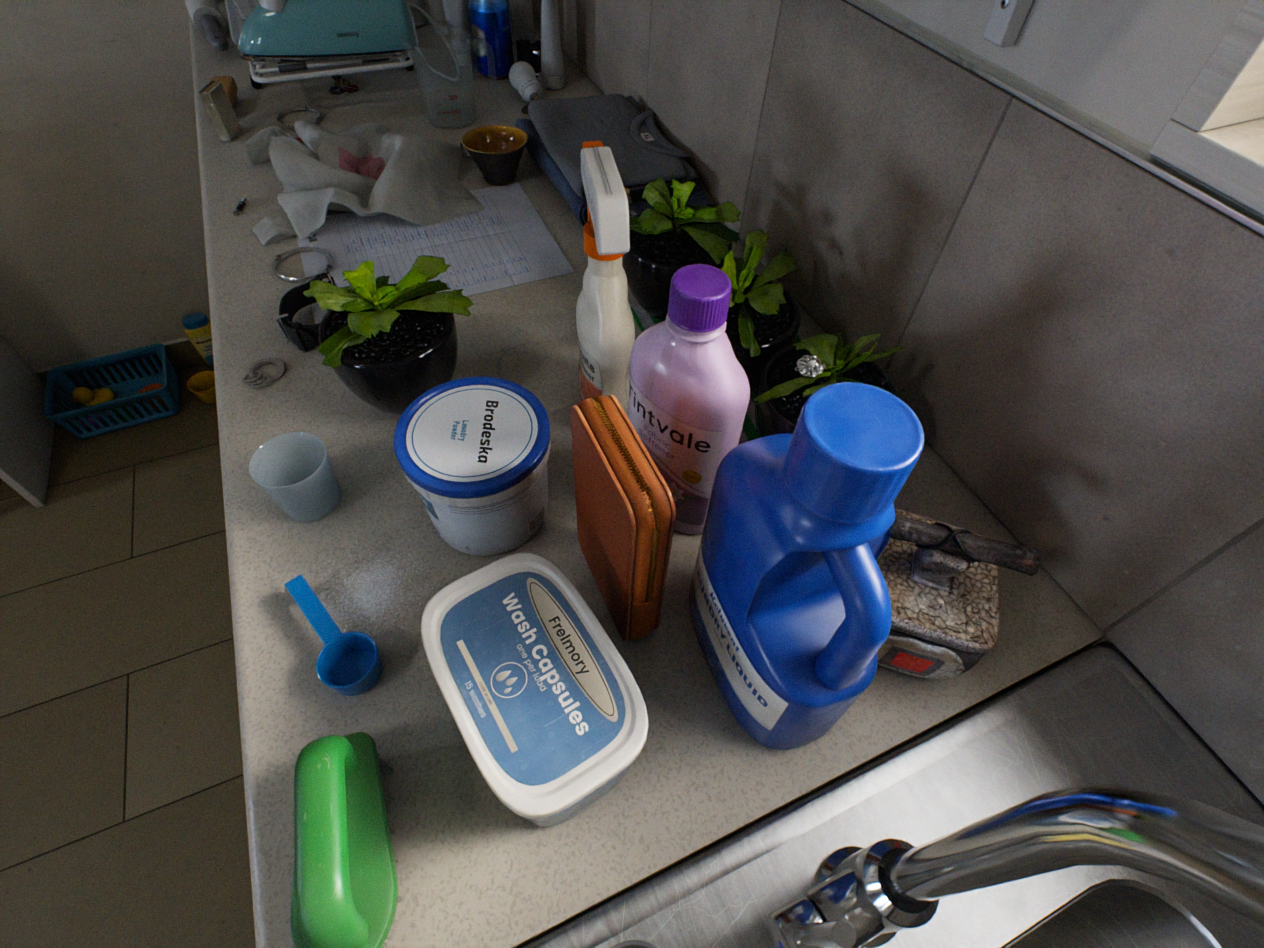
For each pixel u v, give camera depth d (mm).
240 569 532
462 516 497
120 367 1815
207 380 1856
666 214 675
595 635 411
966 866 271
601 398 418
